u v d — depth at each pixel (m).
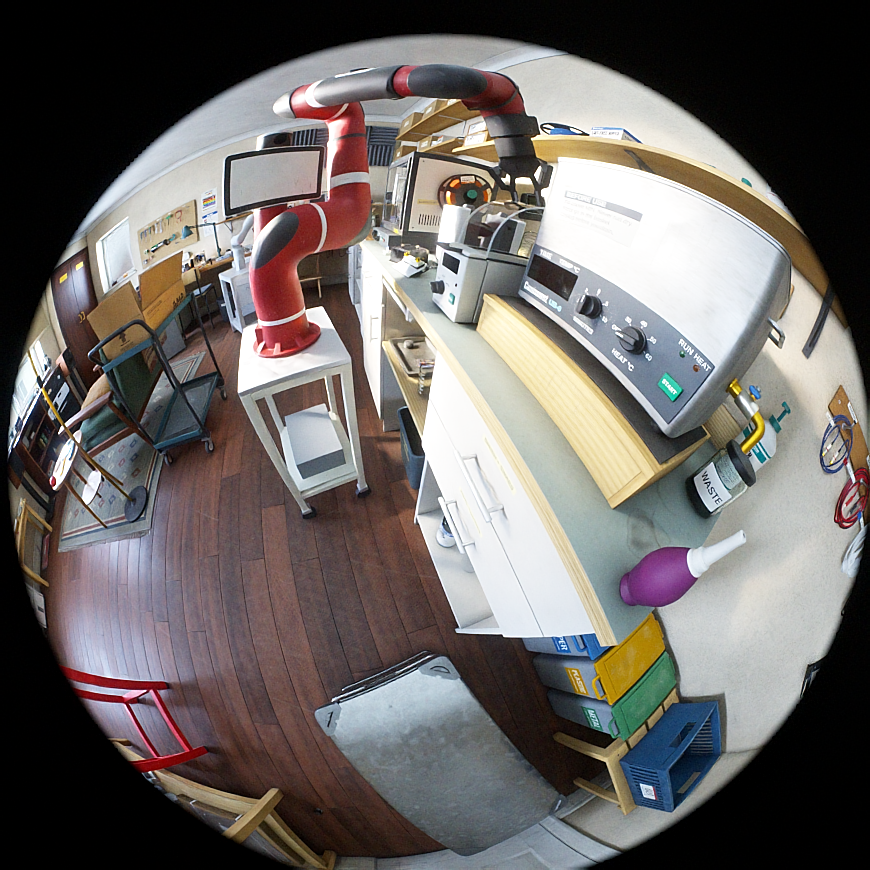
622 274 0.196
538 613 0.333
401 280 0.571
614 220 0.165
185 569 0.792
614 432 0.235
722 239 0.068
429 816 0.240
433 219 0.716
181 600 0.704
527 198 0.338
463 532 0.557
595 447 0.268
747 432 0.249
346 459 1.042
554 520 0.247
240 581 0.854
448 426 0.512
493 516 0.415
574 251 0.238
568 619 0.270
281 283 0.446
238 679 0.604
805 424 0.148
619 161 0.238
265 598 0.846
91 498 0.558
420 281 0.581
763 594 0.244
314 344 0.628
